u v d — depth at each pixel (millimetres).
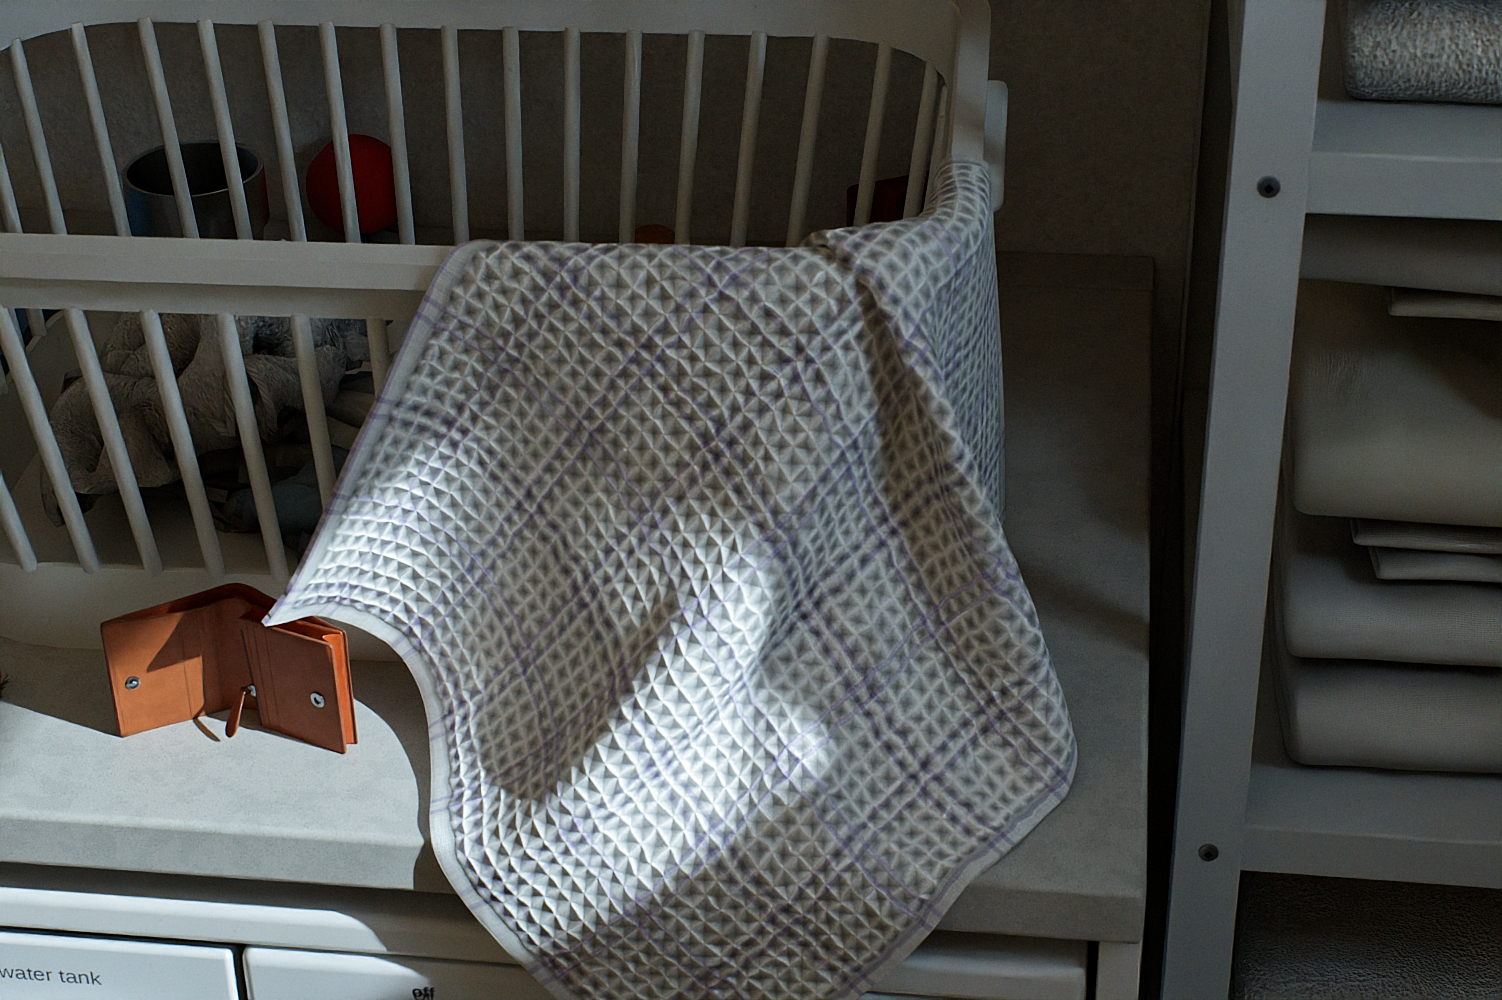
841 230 1123
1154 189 1626
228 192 1528
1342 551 1345
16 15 1440
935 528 1165
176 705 1240
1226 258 1150
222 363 1313
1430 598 1306
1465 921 1466
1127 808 1181
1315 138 1138
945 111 1342
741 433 1127
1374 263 1220
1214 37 1563
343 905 1219
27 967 1248
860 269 1107
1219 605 1239
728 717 1162
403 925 1210
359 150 1639
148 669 1224
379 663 1285
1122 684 1261
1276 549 1442
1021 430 1466
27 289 1170
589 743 1147
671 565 1142
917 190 1425
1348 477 1257
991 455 1271
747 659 1147
